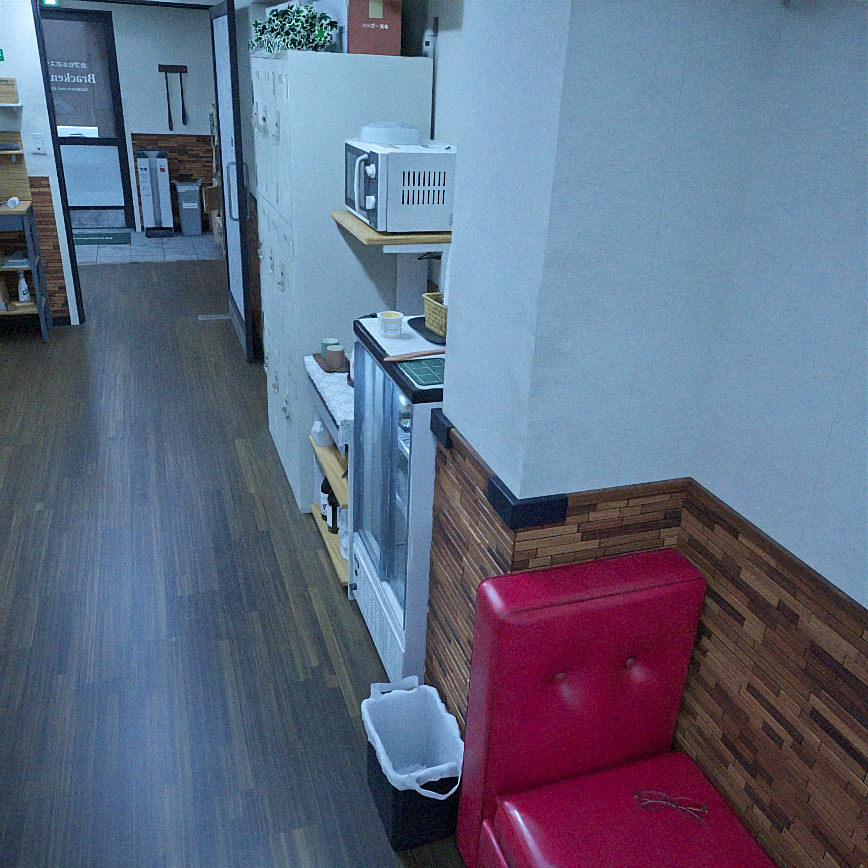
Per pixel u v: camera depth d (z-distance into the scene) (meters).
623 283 1.436
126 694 2.410
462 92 1.629
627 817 1.559
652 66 1.285
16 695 2.388
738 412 1.527
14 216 4.885
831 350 1.302
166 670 2.510
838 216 1.264
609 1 1.220
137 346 5.262
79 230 8.515
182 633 2.673
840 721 1.355
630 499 1.648
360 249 3.012
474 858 1.760
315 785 2.137
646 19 1.251
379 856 1.955
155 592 2.870
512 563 1.620
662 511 1.696
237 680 2.483
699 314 1.520
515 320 1.495
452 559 1.953
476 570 1.801
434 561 2.094
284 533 3.265
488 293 1.603
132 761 2.189
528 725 1.581
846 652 1.326
